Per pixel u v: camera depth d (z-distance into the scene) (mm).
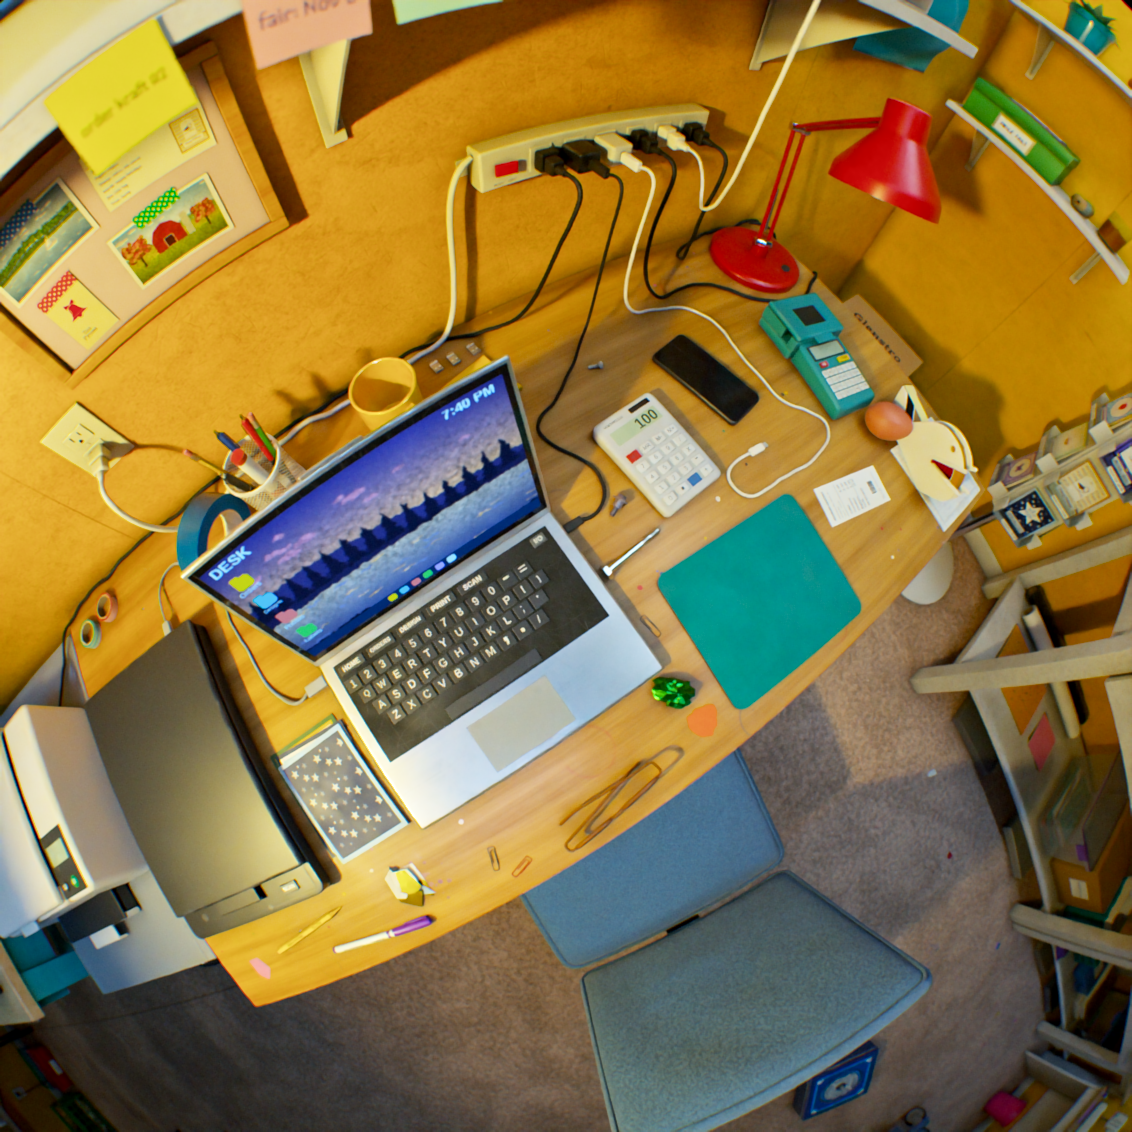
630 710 543
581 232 610
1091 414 597
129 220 222
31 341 221
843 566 595
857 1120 836
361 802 498
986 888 1119
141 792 437
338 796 498
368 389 557
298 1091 855
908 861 1160
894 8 133
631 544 588
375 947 457
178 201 244
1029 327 811
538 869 495
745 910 664
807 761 1239
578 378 639
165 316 340
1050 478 738
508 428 439
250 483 553
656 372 648
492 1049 986
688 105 433
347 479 372
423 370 634
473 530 516
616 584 576
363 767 507
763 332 680
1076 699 1045
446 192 432
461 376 626
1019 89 351
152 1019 846
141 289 287
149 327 335
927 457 588
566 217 566
